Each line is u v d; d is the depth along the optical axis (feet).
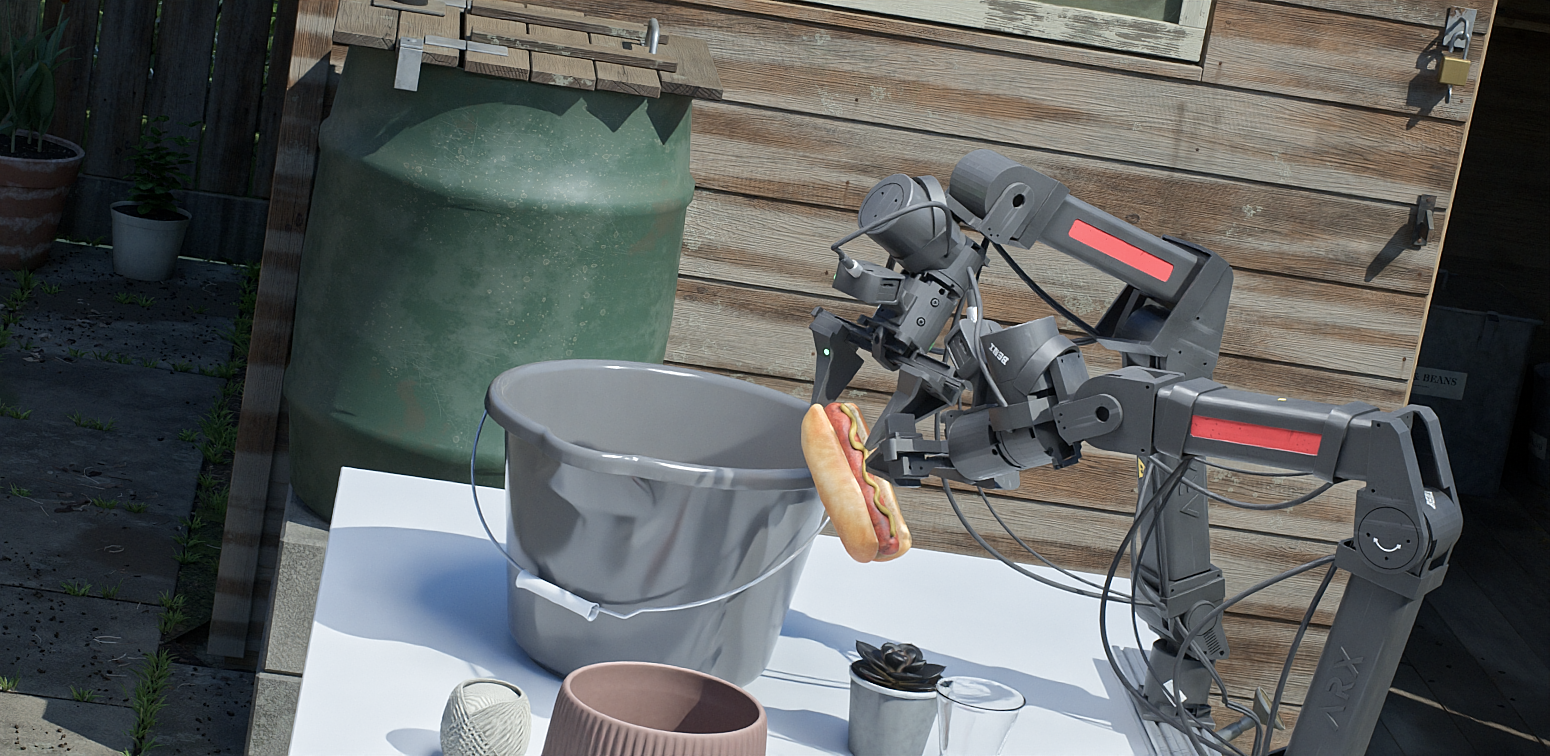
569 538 10.588
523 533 10.742
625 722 8.886
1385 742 20.184
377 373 16.072
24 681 17.606
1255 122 17.971
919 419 10.244
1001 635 11.949
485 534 12.068
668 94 16.085
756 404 11.356
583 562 10.587
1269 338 18.259
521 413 10.603
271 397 17.872
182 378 23.188
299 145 17.560
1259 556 18.562
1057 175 17.961
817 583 12.160
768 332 18.045
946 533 18.390
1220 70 17.878
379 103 15.968
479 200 15.771
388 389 16.061
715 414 11.402
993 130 17.865
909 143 17.860
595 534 10.538
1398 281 18.235
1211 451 9.299
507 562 10.927
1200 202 18.055
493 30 16.099
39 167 24.801
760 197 17.872
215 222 26.225
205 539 20.168
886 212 10.177
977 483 10.013
